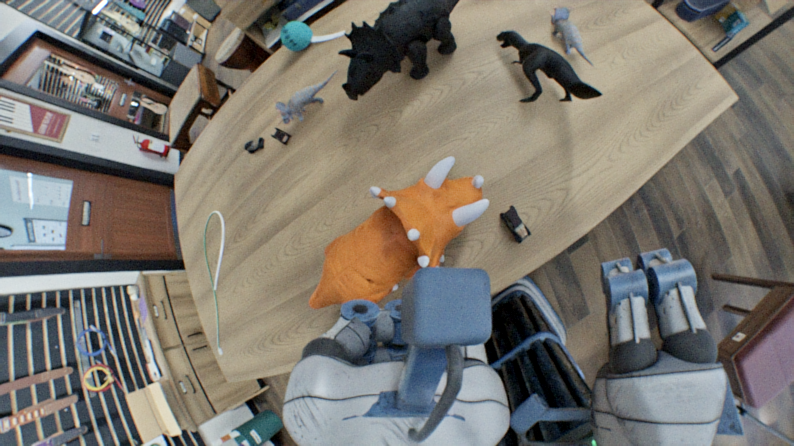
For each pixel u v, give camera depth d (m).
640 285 0.075
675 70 0.230
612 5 0.276
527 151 0.350
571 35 0.278
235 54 1.202
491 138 0.370
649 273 0.080
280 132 0.463
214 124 0.623
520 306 0.753
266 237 0.490
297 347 0.449
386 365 0.091
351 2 0.499
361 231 0.286
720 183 0.621
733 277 0.484
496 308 0.883
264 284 0.484
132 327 0.937
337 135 0.454
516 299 0.820
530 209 0.344
